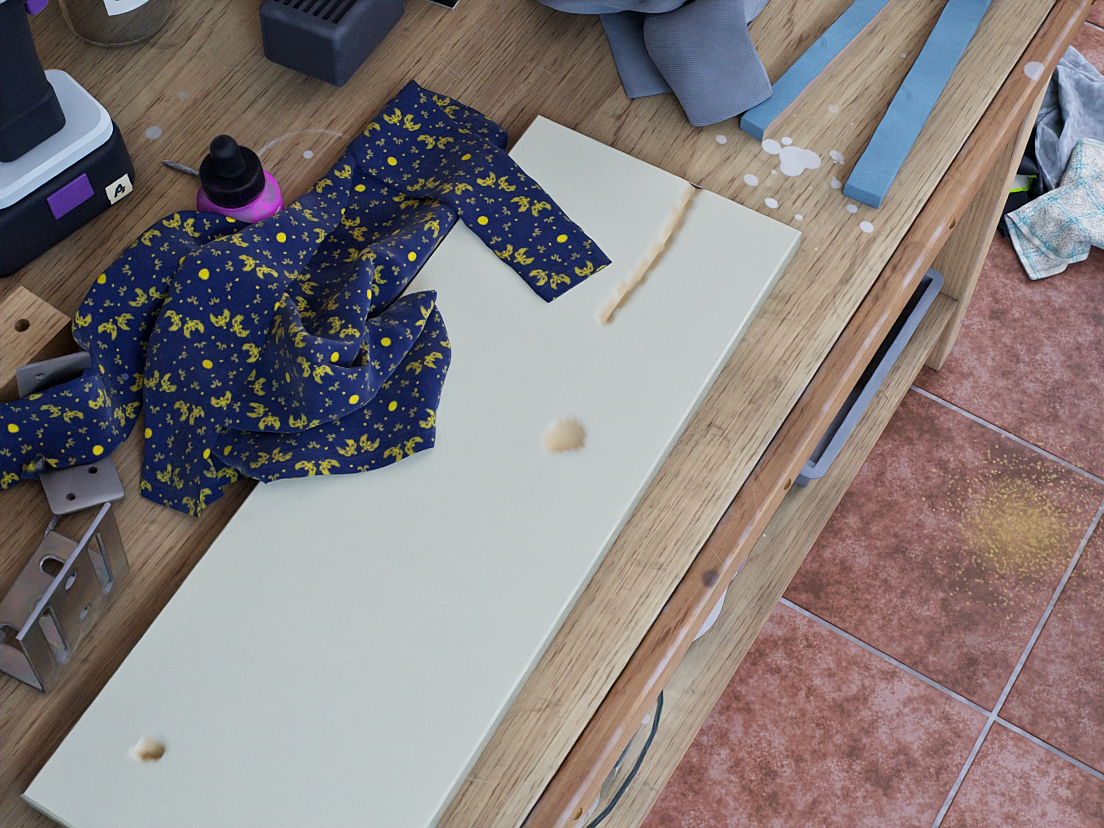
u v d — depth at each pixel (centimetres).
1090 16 227.1
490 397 93.0
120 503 92.0
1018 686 178.4
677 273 97.1
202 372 91.9
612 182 100.6
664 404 92.6
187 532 91.0
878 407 178.8
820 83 106.7
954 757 174.5
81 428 91.9
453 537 88.6
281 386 92.1
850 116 105.3
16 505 92.0
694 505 91.4
